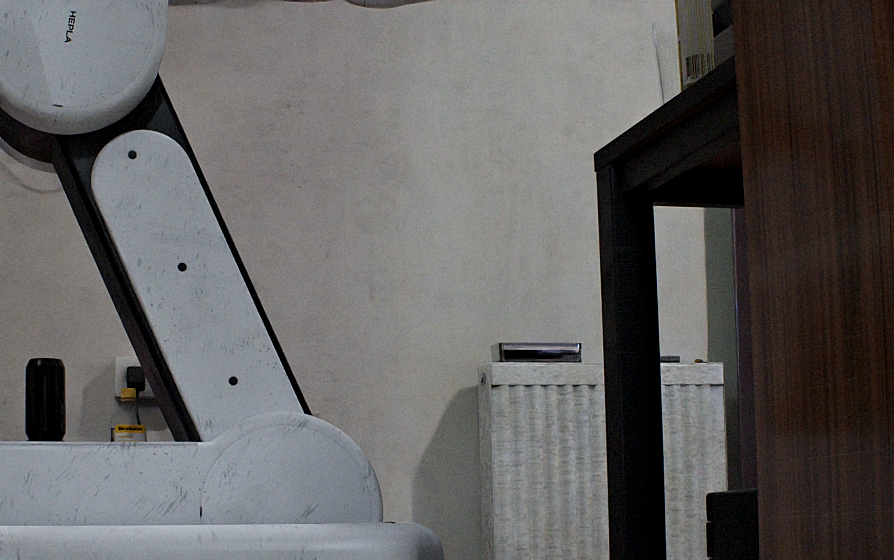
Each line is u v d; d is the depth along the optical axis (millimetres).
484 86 3540
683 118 1302
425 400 3421
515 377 3321
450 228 3482
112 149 1330
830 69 782
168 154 1339
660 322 3549
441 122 3509
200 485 1275
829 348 785
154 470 1269
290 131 3440
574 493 3315
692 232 3593
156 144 1338
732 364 3571
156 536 1121
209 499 1275
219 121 3412
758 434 865
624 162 1444
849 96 763
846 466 766
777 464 841
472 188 3503
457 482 3412
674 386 3389
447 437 3420
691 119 1293
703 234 3598
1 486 1242
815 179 800
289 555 1118
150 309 1319
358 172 3457
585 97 3584
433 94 3514
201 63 3420
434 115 3508
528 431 3318
